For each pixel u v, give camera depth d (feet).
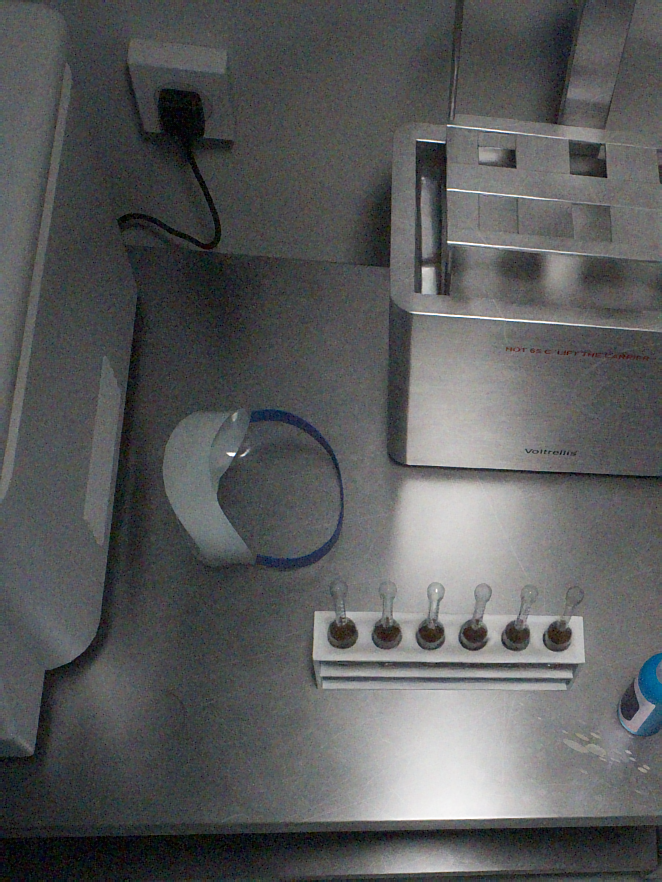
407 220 3.076
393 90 3.544
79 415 3.071
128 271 3.609
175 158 3.752
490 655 3.316
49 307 2.785
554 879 5.420
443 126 3.219
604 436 3.628
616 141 3.125
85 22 3.253
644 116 3.702
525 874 5.400
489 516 3.788
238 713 3.382
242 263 3.946
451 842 4.865
